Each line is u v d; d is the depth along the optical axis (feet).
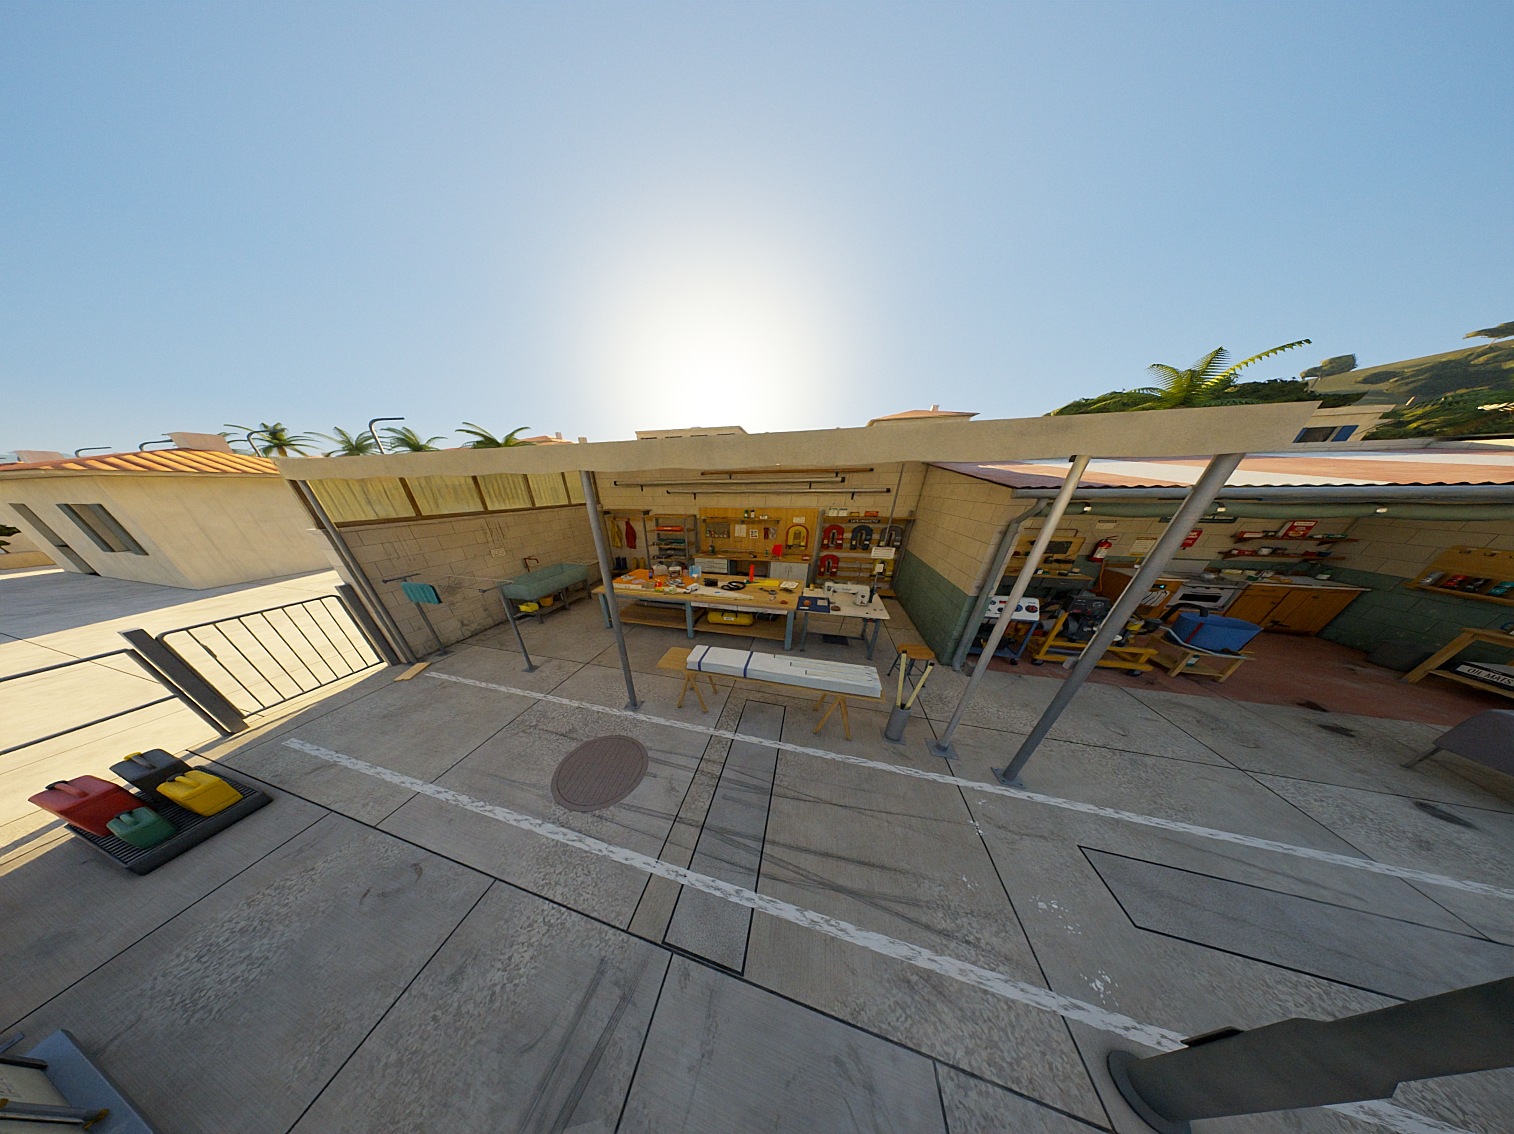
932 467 15.134
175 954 4.571
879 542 17.787
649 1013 4.007
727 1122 3.315
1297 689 9.997
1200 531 13.994
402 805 6.705
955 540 11.682
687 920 4.860
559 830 6.156
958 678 10.781
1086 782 7.004
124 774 6.067
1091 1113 3.338
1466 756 6.607
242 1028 3.934
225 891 5.285
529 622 15.708
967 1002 4.061
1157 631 13.944
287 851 5.860
